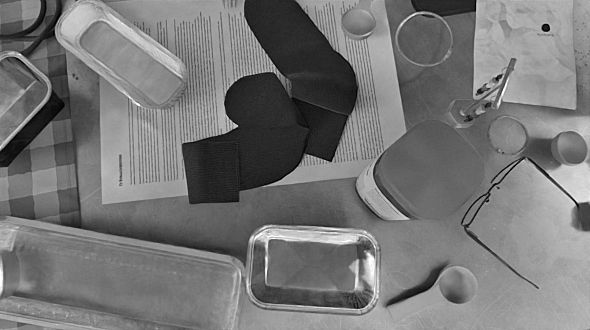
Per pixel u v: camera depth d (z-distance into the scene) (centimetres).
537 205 50.0
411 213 34.3
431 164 33.5
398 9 54.8
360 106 52.1
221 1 54.8
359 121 51.8
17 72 49.8
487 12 53.8
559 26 54.0
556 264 48.7
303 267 48.4
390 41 53.8
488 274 48.4
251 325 47.2
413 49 53.7
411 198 33.0
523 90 51.7
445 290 47.4
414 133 33.9
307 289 47.7
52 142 51.0
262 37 53.4
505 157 51.1
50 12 54.3
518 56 53.3
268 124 50.4
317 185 50.3
